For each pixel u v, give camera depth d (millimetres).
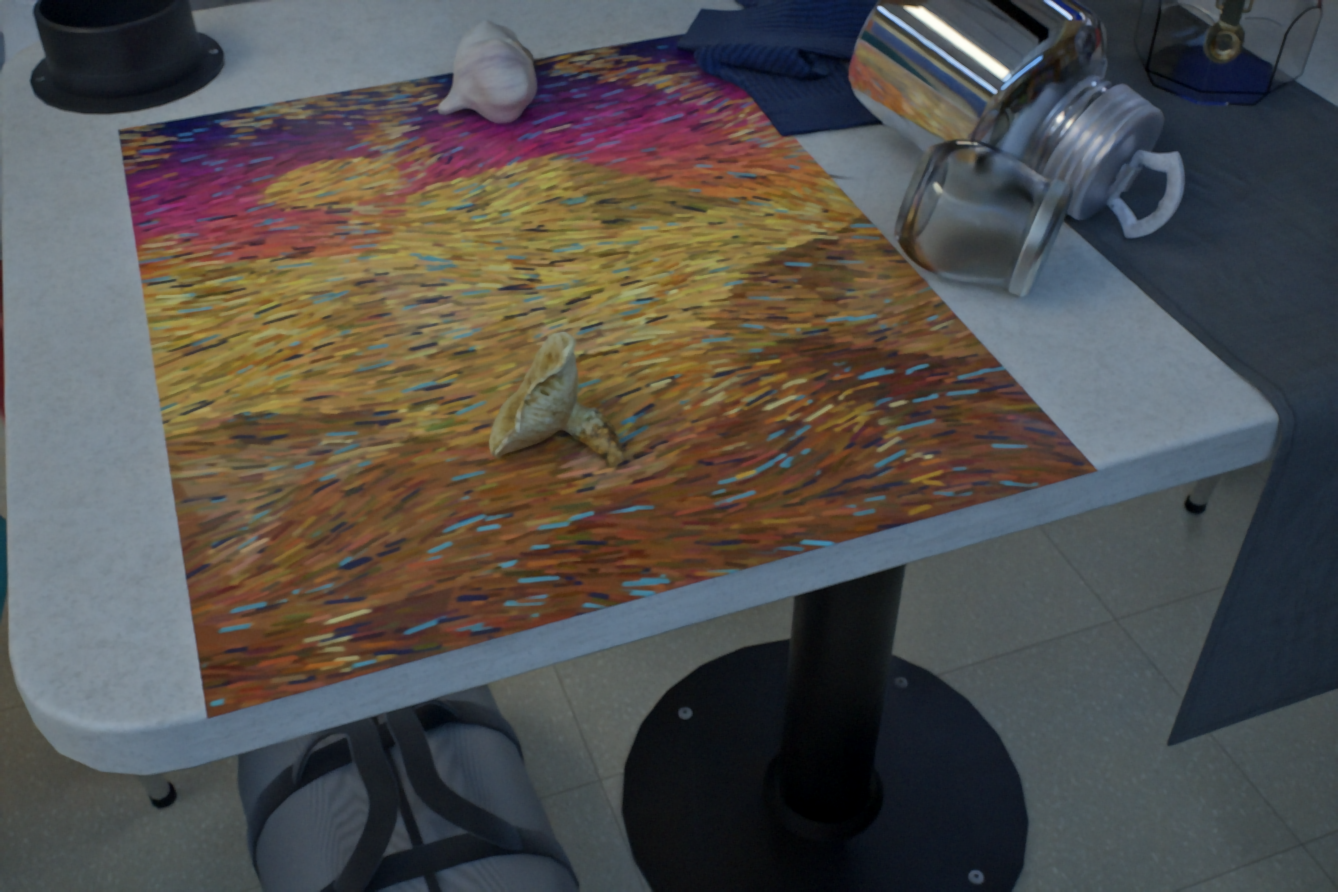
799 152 842
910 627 1533
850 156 840
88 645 553
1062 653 1503
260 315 720
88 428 654
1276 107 879
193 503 613
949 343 695
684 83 912
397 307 724
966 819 1334
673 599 581
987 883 1284
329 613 562
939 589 1575
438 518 604
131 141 861
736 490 615
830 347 694
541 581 575
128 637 556
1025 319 712
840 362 684
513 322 712
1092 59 741
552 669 1493
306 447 640
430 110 888
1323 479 690
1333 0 1003
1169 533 1639
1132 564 1602
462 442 642
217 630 556
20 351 701
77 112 892
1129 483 644
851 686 1187
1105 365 682
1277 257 751
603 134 861
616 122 873
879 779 1359
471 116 881
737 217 787
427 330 708
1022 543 1629
